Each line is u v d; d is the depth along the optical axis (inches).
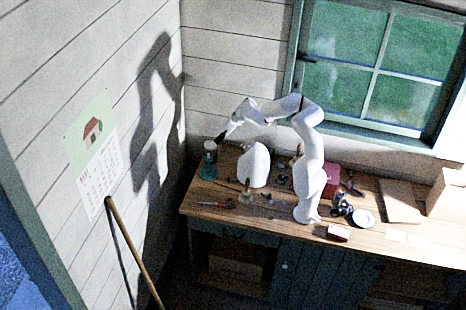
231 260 98.04
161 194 87.69
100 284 64.31
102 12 48.40
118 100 58.65
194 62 82.02
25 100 37.88
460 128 75.71
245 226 78.18
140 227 78.55
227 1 71.22
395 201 82.20
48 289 52.16
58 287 50.42
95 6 46.48
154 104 72.96
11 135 36.82
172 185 94.38
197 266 102.89
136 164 70.34
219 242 111.85
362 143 84.87
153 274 92.97
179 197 102.67
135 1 56.45
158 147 79.79
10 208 38.88
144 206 78.54
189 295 103.66
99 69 51.11
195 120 92.69
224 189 84.50
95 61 49.64
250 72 80.29
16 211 39.29
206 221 81.99
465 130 75.66
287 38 73.24
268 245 82.20
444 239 76.31
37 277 50.24
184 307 101.05
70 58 44.06
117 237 68.07
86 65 47.76
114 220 65.52
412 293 84.30
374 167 88.61
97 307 64.53
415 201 83.72
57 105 43.60
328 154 89.37
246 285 102.44
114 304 71.84
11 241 44.67
